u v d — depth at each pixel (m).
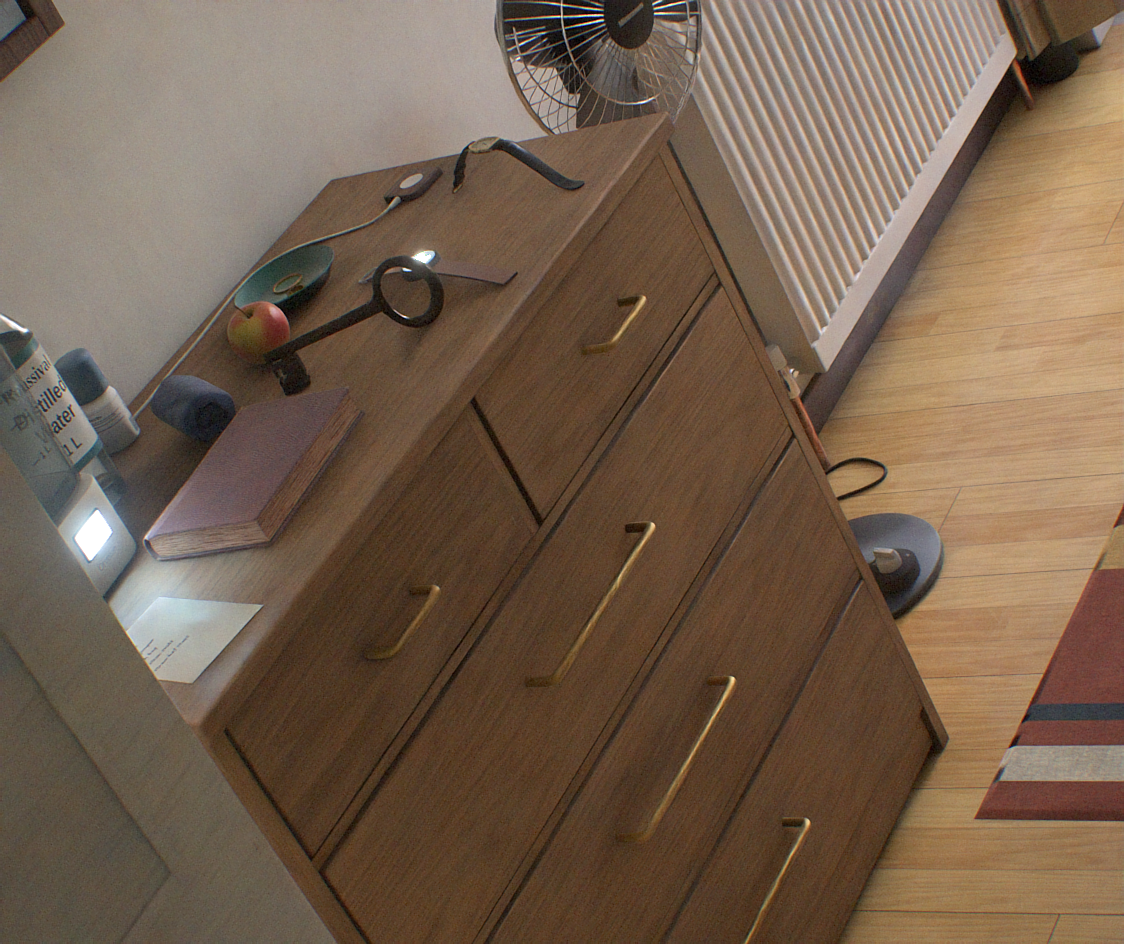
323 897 1.990
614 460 2.361
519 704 2.214
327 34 2.782
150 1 2.557
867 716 2.710
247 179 2.658
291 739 1.972
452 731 2.135
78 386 2.331
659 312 2.443
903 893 2.680
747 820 2.500
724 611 2.495
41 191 2.417
